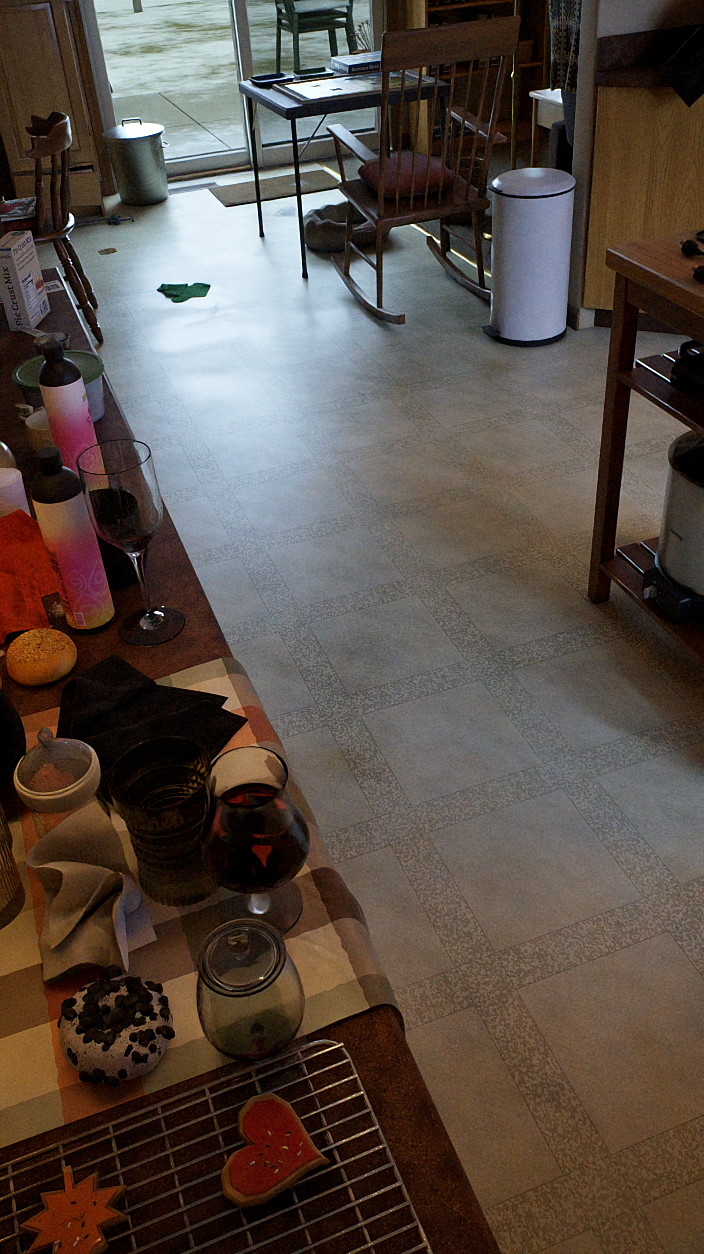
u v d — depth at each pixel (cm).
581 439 334.5
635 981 177.1
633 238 376.4
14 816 92.2
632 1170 152.4
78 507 104.8
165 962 78.7
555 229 371.8
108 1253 62.8
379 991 75.6
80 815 82.6
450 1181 64.8
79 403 128.7
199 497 320.6
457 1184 64.7
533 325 391.5
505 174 376.6
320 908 81.9
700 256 206.1
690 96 334.0
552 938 185.1
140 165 580.9
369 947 79.7
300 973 77.2
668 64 336.6
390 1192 64.5
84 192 570.7
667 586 233.5
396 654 252.5
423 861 200.9
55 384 126.1
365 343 410.4
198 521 309.1
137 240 541.9
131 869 86.5
